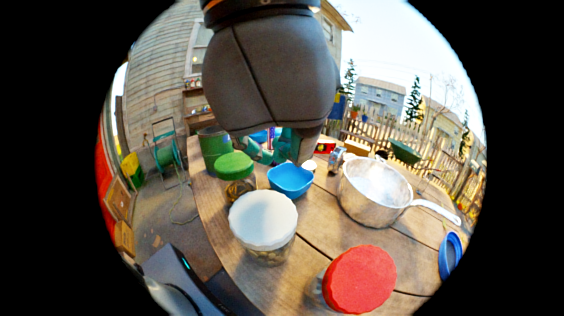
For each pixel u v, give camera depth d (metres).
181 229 0.724
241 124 0.052
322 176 0.368
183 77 1.245
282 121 0.055
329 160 0.347
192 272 0.155
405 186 0.226
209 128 0.326
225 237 0.174
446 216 0.068
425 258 0.079
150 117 1.057
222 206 0.236
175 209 0.889
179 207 0.932
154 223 0.602
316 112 0.051
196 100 1.709
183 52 0.959
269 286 0.110
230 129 0.053
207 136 0.258
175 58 0.909
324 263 0.148
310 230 0.209
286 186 0.312
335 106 2.721
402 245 0.142
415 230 0.161
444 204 0.191
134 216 0.454
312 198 0.286
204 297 0.088
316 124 0.058
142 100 0.756
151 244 0.385
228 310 0.094
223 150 0.298
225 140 0.294
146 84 0.681
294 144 0.084
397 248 0.141
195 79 1.471
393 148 1.738
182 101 1.495
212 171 0.309
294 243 0.184
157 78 0.835
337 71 0.059
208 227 0.182
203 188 0.273
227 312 0.082
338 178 0.363
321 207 0.262
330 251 0.168
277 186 0.256
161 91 1.030
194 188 0.266
